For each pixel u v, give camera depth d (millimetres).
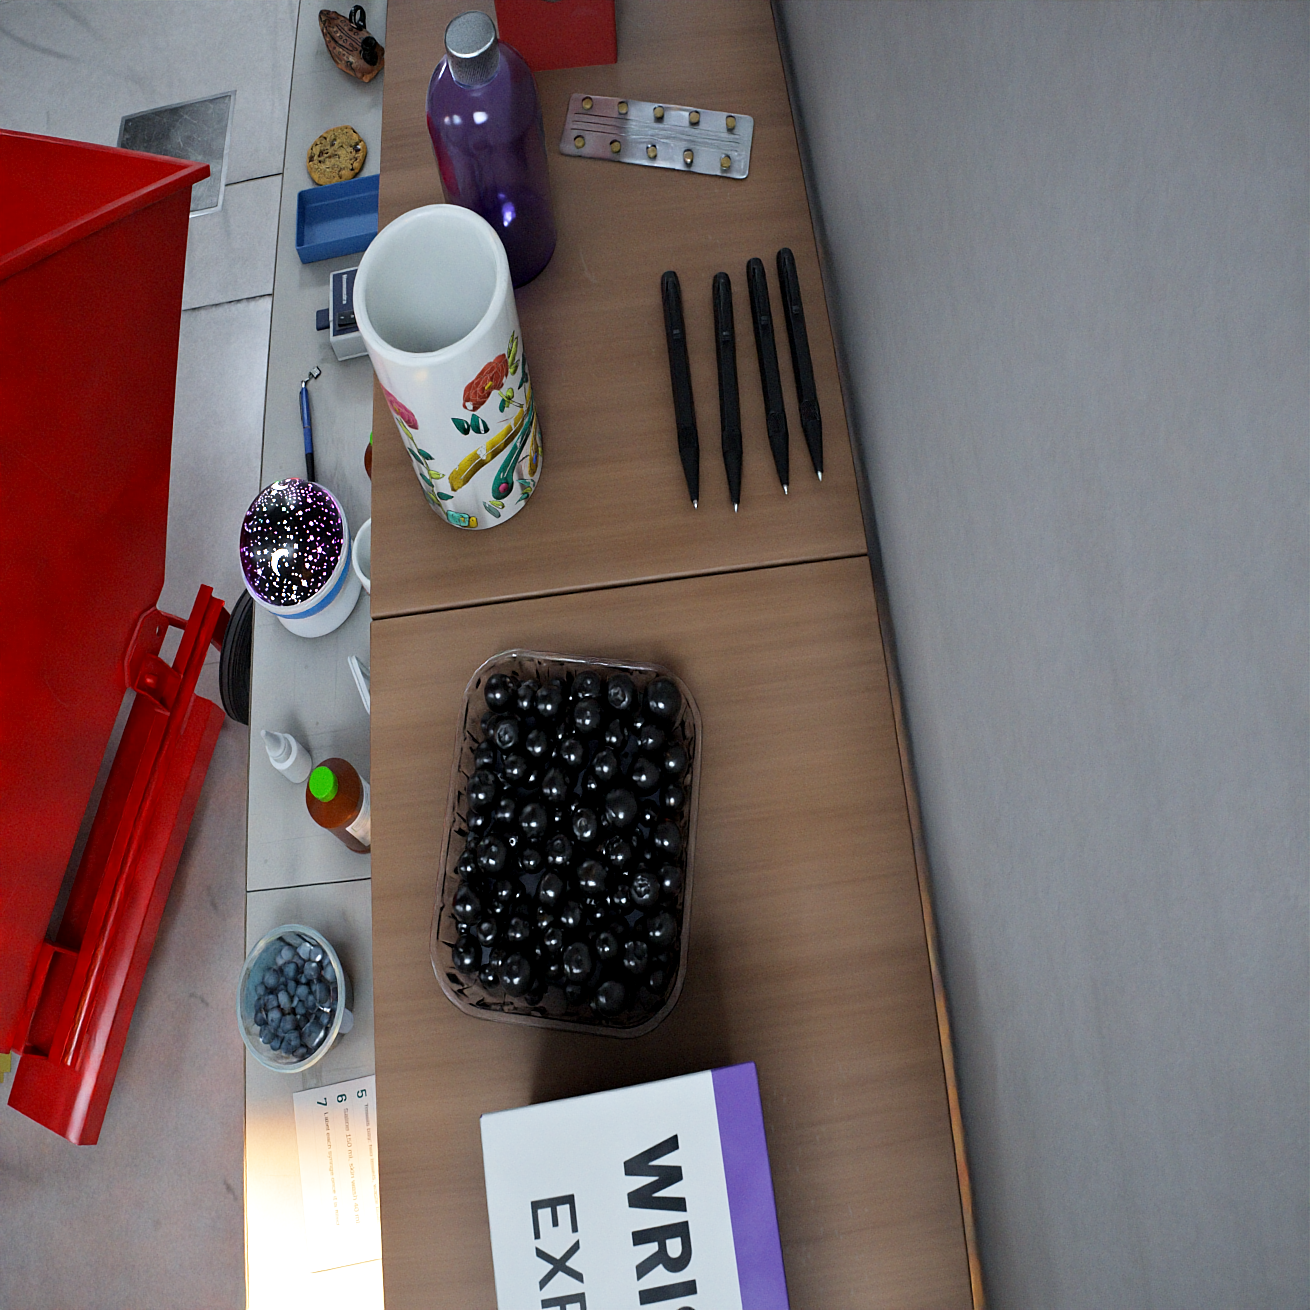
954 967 439
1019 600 332
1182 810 234
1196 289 207
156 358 1539
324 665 1086
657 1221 311
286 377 1197
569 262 566
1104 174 243
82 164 1549
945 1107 431
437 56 618
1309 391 172
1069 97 256
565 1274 307
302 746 1060
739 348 546
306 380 1192
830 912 458
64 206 1571
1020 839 348
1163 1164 250
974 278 345
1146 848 254
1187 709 228
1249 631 200
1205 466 212
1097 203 249
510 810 441
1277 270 178
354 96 1332
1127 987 269
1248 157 182
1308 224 167
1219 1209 221
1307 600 179
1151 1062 256
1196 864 228
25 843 1430
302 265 1247
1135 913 262
